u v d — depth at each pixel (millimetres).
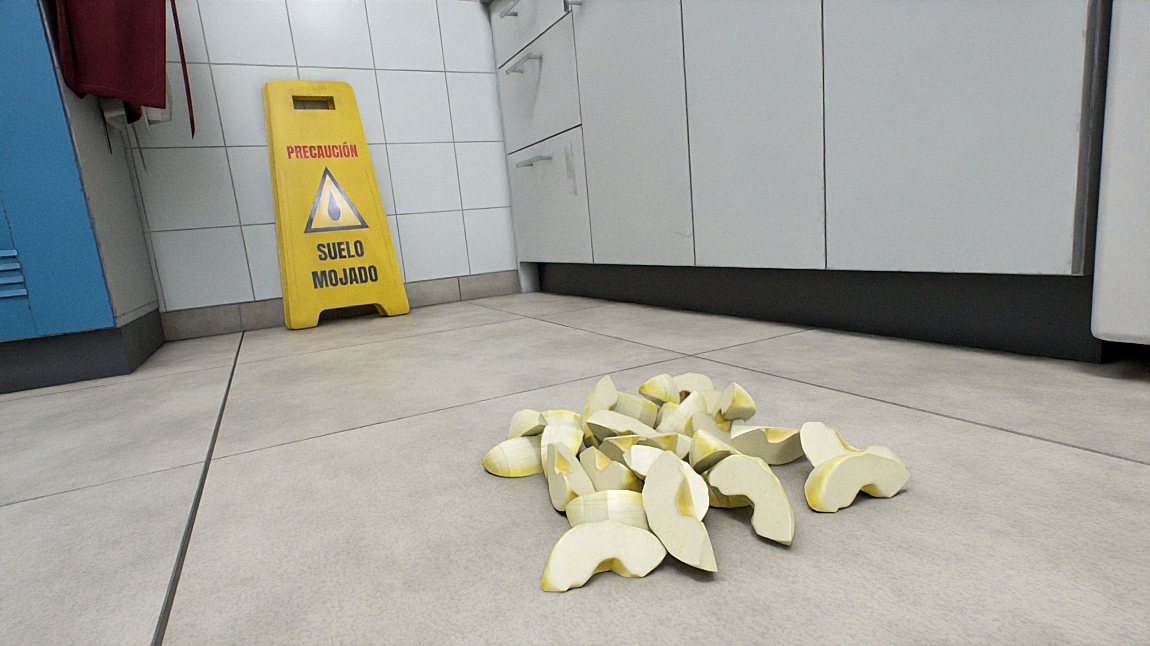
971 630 279
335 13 1644
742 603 311
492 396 749
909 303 838
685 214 1140
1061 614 284
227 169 1573
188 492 531
